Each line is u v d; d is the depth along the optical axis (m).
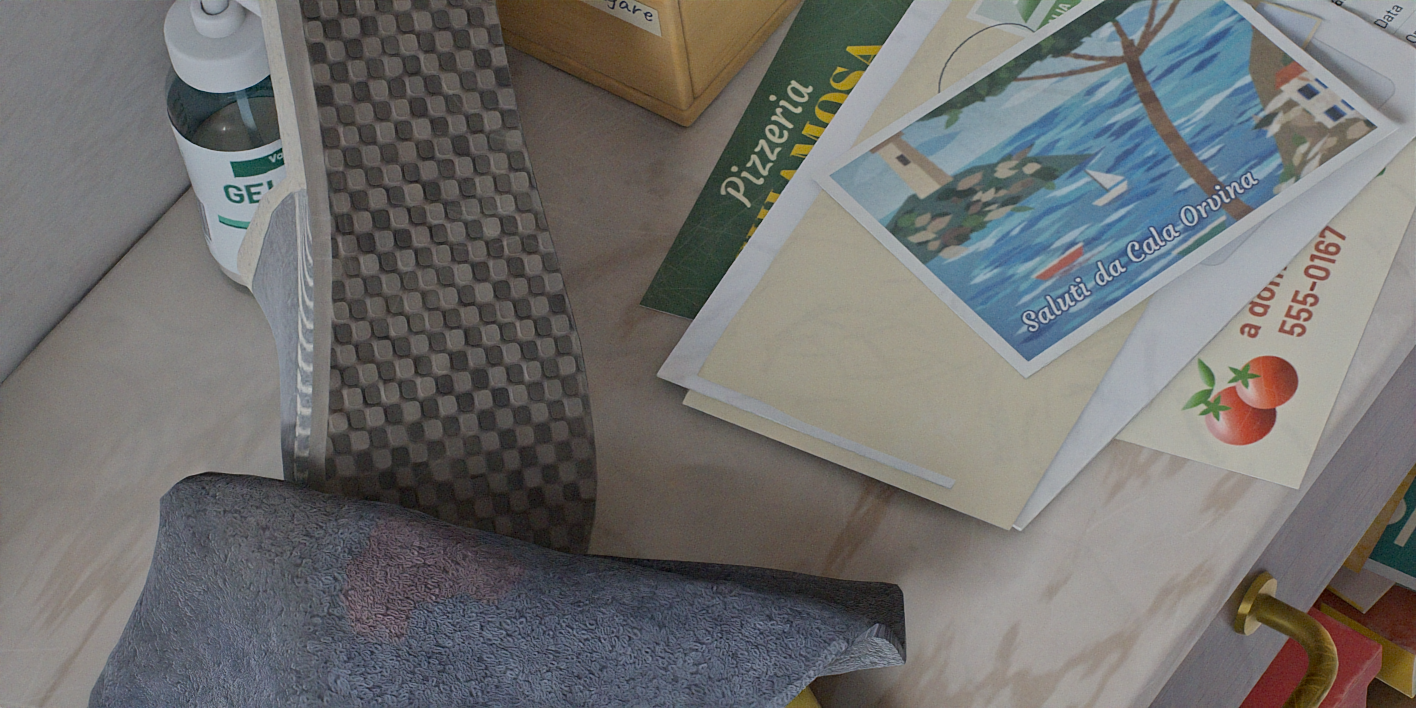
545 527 1.168
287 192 1.151
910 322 1.236
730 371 1.232
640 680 1.100
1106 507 1.197
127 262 1.290
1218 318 1.232
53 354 1.270
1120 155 1.269
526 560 1.106
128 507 1.230
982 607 1.179
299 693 1.091
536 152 1.302
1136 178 1.262
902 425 1.213
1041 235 1.252
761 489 1.212
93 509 1.231
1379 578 1.648
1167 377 1.220
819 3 1.329
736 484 1.214
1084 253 1.246
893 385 1.222
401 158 1.151
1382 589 1.645
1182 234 1.247
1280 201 1.251
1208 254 1.241
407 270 1.148
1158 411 1.216
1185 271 1.238
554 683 1.095
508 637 1.091
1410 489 1.663
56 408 1.256
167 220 1.299
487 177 1.167
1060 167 1.268
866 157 1.277
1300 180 1.255
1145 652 1.164
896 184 1.270
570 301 1.263
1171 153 1.267
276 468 1.234
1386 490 1.366
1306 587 1.325
